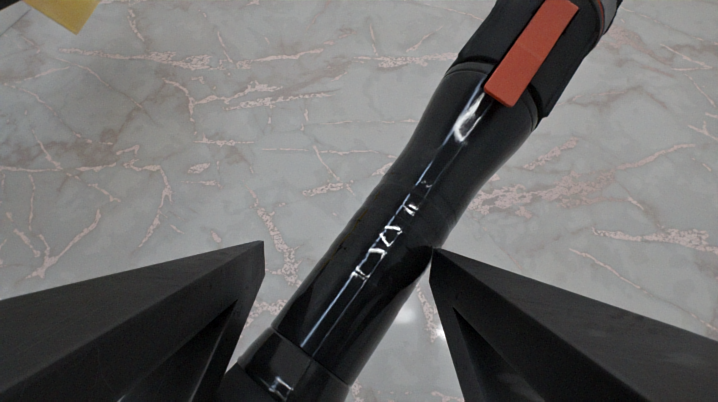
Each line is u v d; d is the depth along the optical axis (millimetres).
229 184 390
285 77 449
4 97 460
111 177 402
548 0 118
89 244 370
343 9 493
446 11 481
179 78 457
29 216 387
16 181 407
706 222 345
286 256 354
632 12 462
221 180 393
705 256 332
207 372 75
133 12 514
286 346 88
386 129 409
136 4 521
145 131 426
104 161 411
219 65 463
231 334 86
